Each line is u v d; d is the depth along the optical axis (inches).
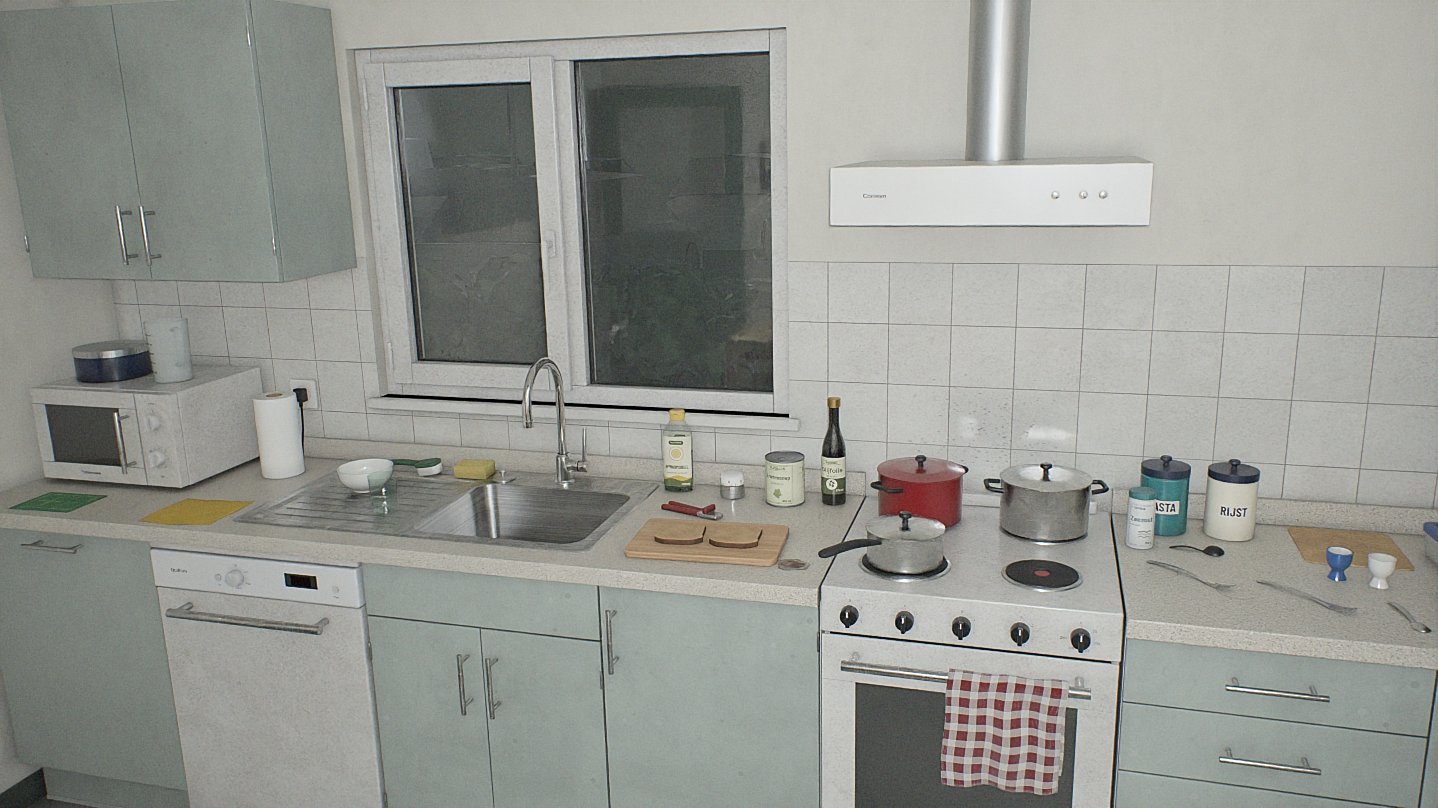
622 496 112.08
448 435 122.59
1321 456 97.51
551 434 118.88
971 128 93.48
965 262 102.32
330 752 107.56
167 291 128.81
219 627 107.82
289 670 106.59
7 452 118.92
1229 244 95.66
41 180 113.99
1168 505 96.45
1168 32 93.16
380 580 101.58
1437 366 93.29
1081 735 84.64
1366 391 95.27
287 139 108.90
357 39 114.50
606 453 117.53
